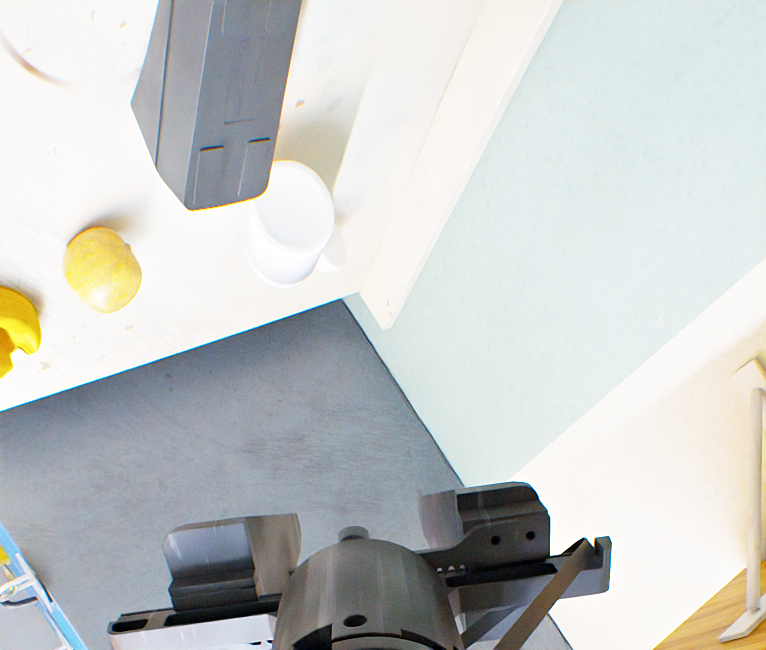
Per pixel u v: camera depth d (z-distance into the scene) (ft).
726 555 1.823
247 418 2.261
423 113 1.733
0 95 1.085
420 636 0.501
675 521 1.893
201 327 1.989
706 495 1.775
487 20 1.527
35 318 1.506
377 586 0.556
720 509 1.765
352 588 0.552
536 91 1.577
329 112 1.537
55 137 1.204
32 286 1.478
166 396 2.168
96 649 1.897
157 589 2.003
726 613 1.491
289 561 0.883
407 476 2.458
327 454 2.348
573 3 1.422
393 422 2.494
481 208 1.858
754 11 1.201
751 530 1.389
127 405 2.110
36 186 1.269
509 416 2.180
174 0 0.978
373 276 2.265
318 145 1.609
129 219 1.470
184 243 1.635
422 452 2.512
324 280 2.161
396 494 2.419
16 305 1.442
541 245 1.772
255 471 2.224
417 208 1.965
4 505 1.899
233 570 0.734
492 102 1.619
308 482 2.291
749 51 1.237
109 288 1.411
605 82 1.453
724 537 1.799
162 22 1.022
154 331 1.874
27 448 1.961
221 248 1.730
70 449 2.008
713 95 1.315
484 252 1.925
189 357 2.234
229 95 1.084
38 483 1.949
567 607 2.458
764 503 1.664
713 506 1.776
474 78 1.623
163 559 2.033
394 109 1.655
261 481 2.224
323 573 0.596
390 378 2.539
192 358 2.238
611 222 1.597
